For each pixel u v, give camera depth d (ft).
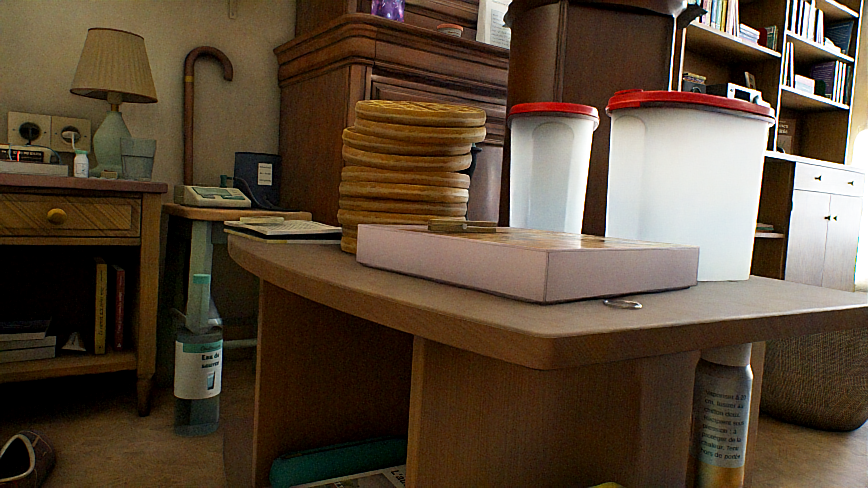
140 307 4.068
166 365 4.763
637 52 4.268
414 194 2.393
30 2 4.579
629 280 1.739
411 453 1.600
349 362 2.863
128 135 4.583
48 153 4.164
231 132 5.518
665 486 2.152
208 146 5.413
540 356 1.183
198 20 5.274
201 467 3.473
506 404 1.722
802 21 9.772
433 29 5.209
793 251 9.415
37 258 4.596
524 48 4.374
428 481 1.600
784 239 9.343
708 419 1.925
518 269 1.547
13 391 4.499
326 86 4.841
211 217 4.105
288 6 5.721
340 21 4.452
